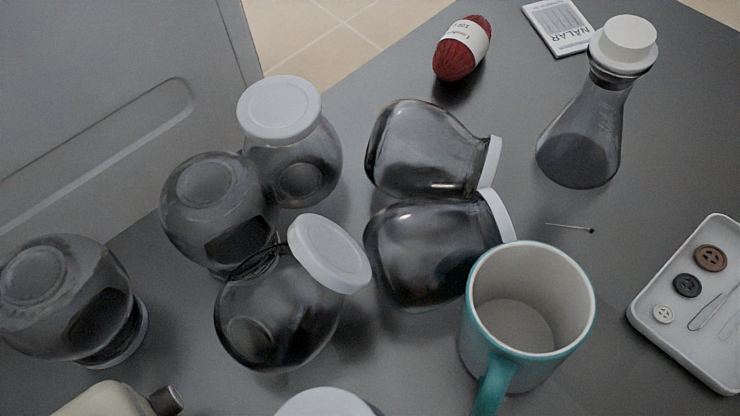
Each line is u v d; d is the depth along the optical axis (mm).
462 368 411
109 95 550
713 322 418
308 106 418
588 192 488
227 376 417
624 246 458
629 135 519
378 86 569
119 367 425
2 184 535
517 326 419
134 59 545
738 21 1616
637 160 503
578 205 481
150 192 673
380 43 1644
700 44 577
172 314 447
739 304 424
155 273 467
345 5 1745
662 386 397
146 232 489
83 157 580
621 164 502
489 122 536
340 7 1741
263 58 1636
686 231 462
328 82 1570
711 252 445
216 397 410
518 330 418
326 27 1695
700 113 528
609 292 437
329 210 492
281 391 409
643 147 511
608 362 408
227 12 587
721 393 386
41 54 479
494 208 389
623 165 501
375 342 425
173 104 620
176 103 622
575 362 409
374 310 439
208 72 620
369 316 437
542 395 398
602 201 482
